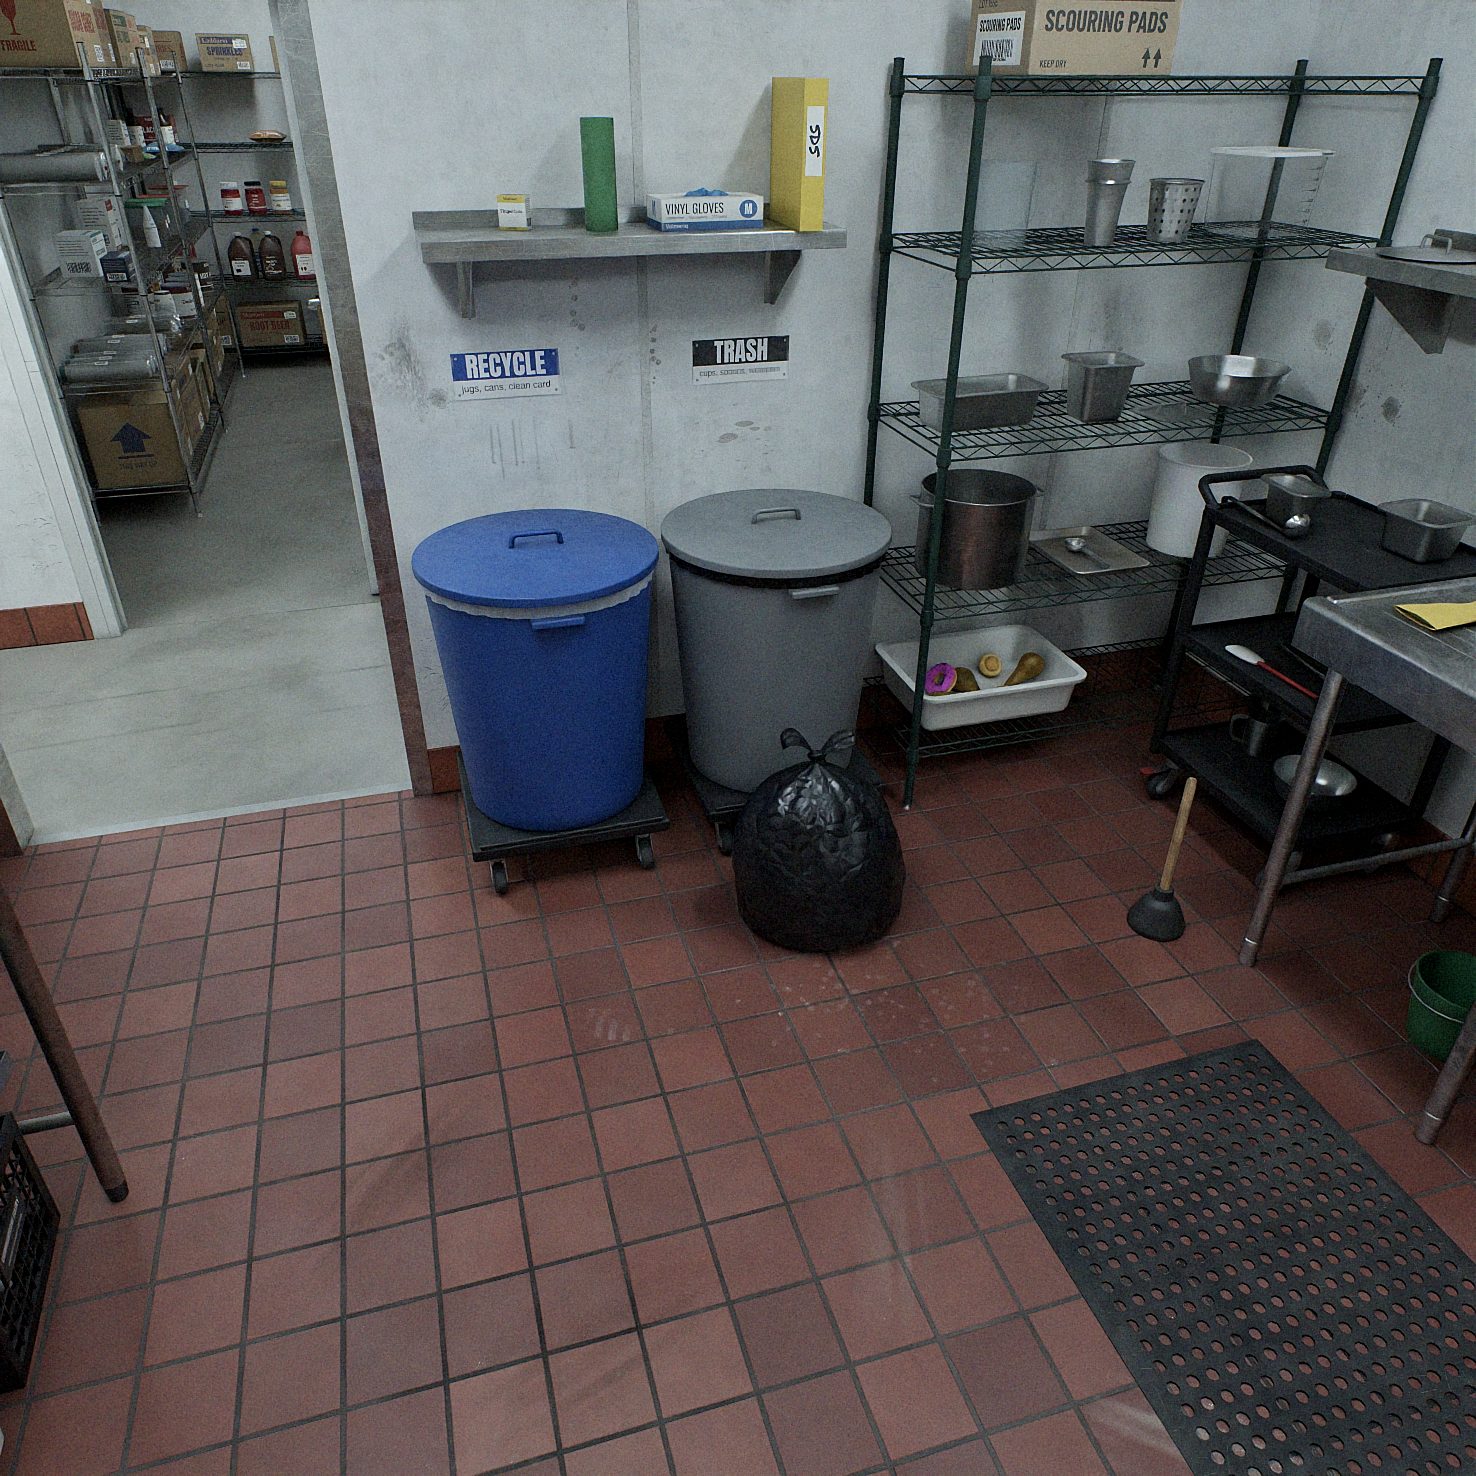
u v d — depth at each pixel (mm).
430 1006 2521
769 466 3055
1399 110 2688
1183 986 2587
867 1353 1845
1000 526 2900
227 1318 1892
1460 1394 1788
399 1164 2158
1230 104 2921
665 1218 2059
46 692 3780
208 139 7377
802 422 3019
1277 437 3204
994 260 2947
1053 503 3376
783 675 2738
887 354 2992
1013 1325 1887
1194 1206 2080
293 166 7584
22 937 1771
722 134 2610
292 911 2804
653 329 2786
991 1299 1926
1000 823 3145
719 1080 2342
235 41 6899
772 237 2516
